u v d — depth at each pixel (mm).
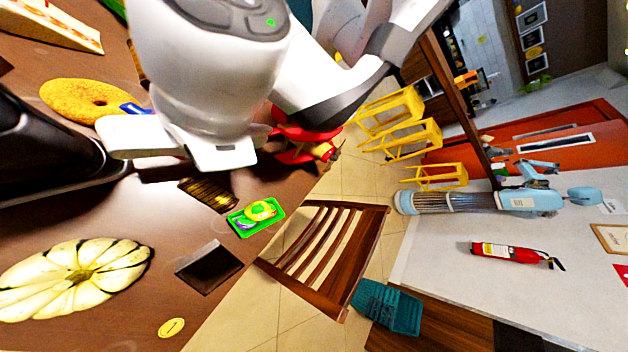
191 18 82
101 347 256
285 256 612
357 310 1519
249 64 104
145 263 267
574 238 1430
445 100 3258
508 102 3183
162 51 94
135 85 341
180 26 83
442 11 164
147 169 327
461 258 1730
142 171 322
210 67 100
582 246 1363
